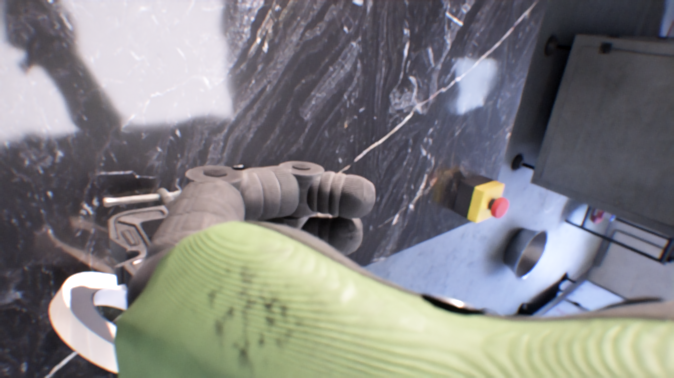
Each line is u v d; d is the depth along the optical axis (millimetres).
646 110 1966
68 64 324
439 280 2591
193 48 378
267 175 114
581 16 2410
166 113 385
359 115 541
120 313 436
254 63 421
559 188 2372
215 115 416
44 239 362
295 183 118
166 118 387
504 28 668
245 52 410
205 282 53
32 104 319
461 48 619
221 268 54
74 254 383
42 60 313
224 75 406
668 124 1911
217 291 52
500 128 786
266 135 463
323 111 501
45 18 304
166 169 406
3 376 386
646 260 4519
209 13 375
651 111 1952
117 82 350
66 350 414
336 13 459
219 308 50
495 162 826
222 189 97
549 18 2199
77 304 331
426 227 757
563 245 3948
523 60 742
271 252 55
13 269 356
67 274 386
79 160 355
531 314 3796
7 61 300
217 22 382
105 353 312
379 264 2097
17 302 368
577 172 2275
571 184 2314
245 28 401
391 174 632
